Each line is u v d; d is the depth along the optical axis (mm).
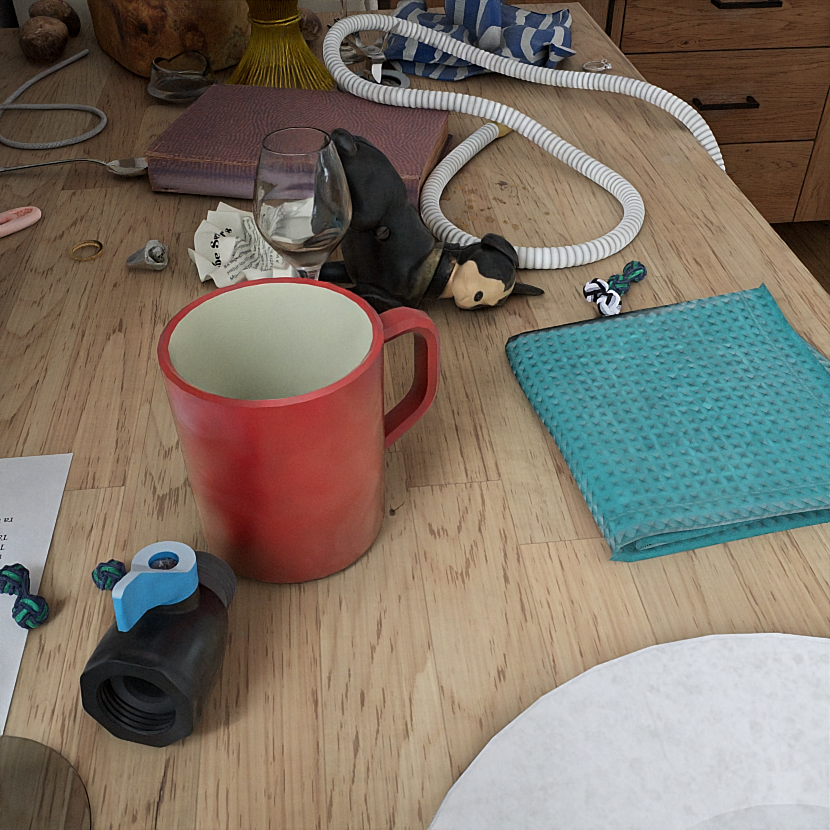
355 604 361
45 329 509
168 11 763
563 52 801
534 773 286
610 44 869
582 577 370
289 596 364
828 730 301
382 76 802
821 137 2001
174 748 313
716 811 288
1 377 476
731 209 610
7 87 799
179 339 345
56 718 322
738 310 493
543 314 516
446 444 432
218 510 346
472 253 498
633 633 349
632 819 282
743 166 2027
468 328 506
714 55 1859
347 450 332
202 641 307
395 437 398
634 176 649
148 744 308
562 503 402
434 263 499
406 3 889
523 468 419
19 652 343
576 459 408
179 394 316
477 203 619
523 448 430
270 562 356
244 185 610
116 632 301
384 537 388
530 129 655
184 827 292
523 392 462
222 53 808
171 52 783
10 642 347
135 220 606
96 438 438
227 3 785
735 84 1903
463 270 491
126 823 293
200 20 778
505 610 358
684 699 307
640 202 593
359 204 461
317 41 882
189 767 308
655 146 689
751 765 295
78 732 318
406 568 374
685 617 354
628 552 377
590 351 471
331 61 695
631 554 376
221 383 379
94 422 447
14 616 345
